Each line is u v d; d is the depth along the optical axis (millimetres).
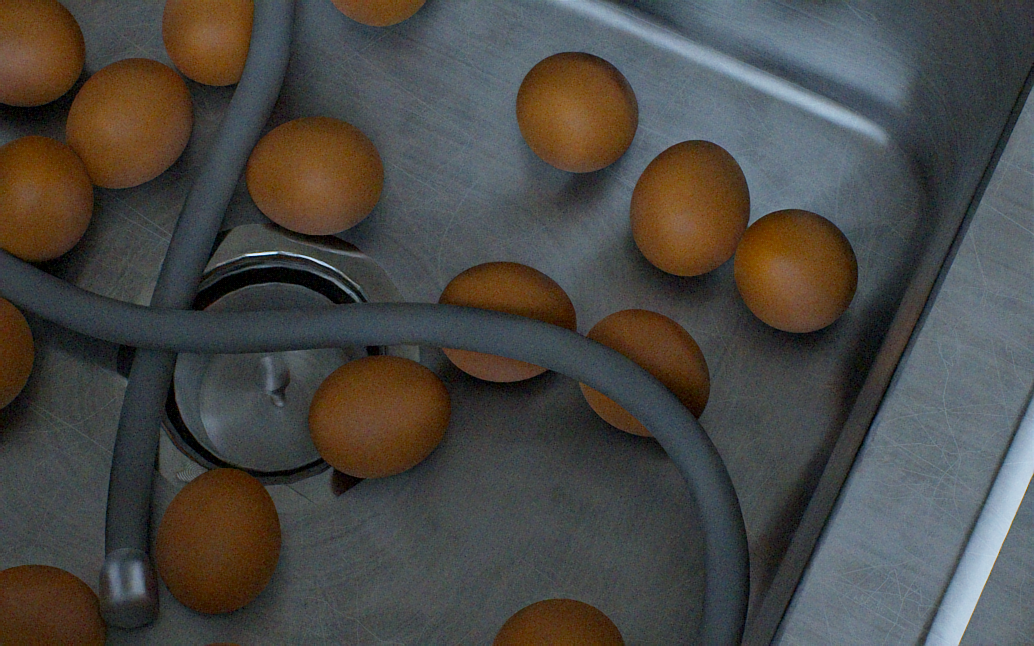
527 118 1047
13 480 1044
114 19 1097
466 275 1026
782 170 1076
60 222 1032
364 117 1085
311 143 1034
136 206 1075
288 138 1038
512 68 1090
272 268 1076
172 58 1064
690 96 1086
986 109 970
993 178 861
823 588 824
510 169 1078
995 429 838
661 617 1026
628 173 1077
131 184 1056
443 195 1075
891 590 823
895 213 1070
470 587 1030
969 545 827
